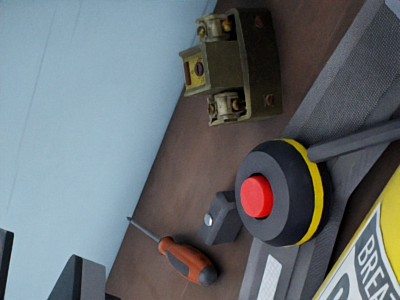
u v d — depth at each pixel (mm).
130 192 892
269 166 610
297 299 666
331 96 602
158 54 765
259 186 611
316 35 651
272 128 708
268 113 687
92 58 735
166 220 863
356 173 604
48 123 769
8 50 690
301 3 659
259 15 683
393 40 549
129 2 708
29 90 731
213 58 667
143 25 732
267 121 712
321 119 613
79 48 721
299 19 663
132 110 803
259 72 679
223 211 731
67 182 838
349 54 582
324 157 591
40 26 687
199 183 806
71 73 737
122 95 783
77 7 689
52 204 853
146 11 722
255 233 635
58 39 704
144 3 715
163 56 769
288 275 668
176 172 835
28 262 905
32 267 914
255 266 705
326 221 632
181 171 828
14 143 769
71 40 711
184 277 809
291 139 628
